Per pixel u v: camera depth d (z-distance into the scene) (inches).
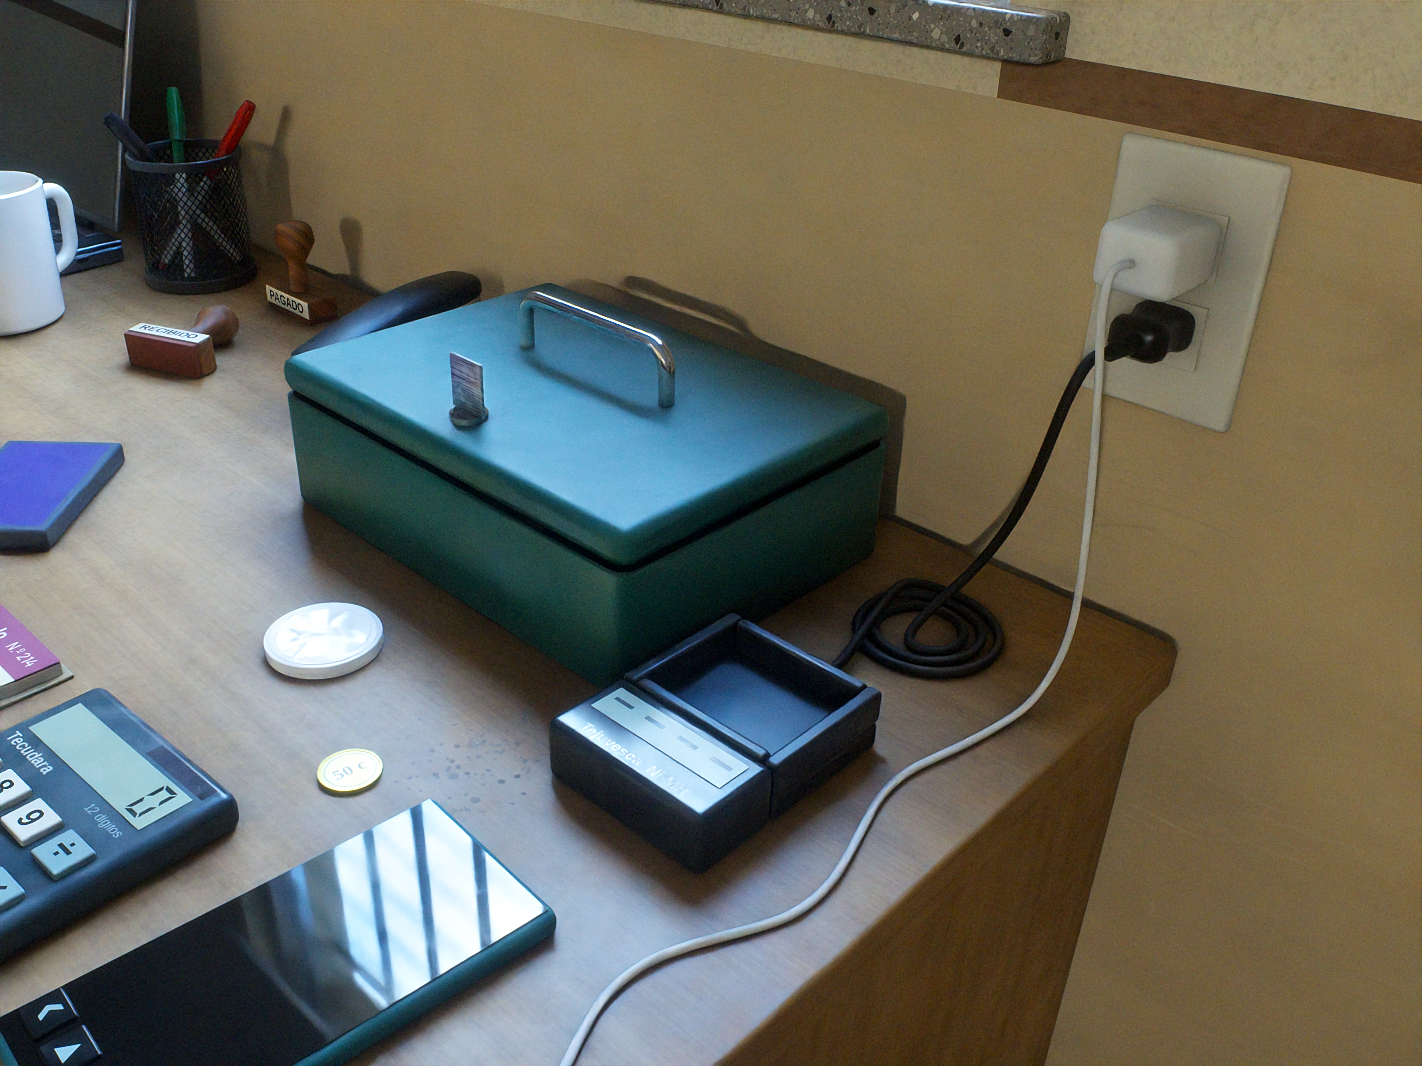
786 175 25.97
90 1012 14.60
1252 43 18.95
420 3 32.07
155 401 30.47
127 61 37.36
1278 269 19.86
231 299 36.78
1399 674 20.72
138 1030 14.42
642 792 17.61
